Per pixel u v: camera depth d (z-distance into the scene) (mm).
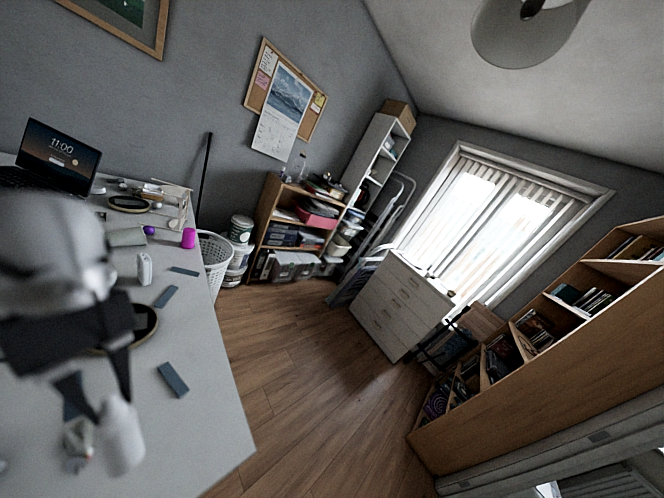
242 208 1521
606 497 986
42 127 592
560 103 986
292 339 1458
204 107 979
